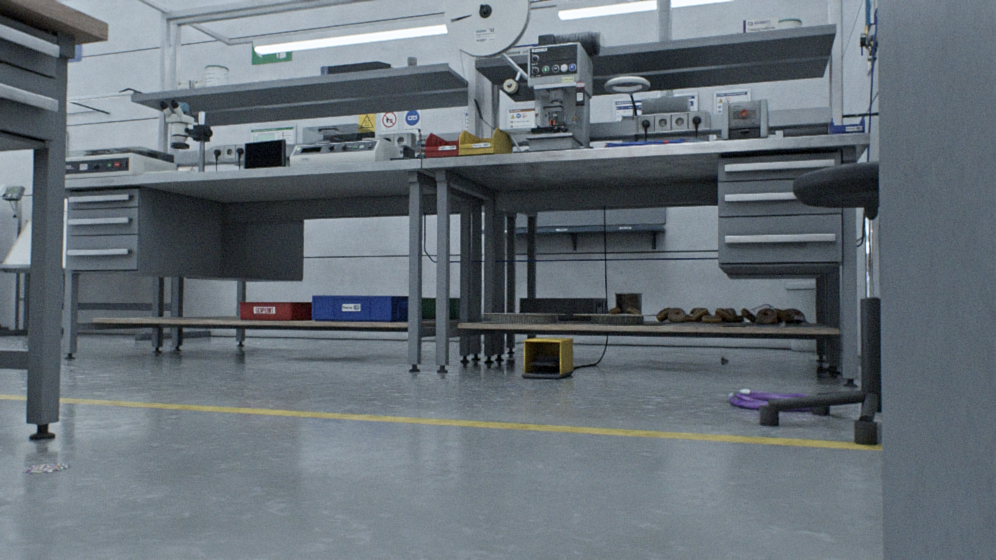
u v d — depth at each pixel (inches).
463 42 132.07
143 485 46.97
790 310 147.31
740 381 114.49
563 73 124.61
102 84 279.58
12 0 57.14
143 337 230.08
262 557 33.77
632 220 216.97
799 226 109.06
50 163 63.25
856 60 174.08
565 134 121.41
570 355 122.77
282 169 134.14
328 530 37.86
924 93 12.36
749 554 34.57
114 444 60.52
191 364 140.27
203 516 40.21
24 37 58.55
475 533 37.50
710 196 137.43
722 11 211.80
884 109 16.21
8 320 289.95
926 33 12.19
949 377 10.85
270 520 39.54
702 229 211.49
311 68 252.25
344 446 60.25
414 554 34.30
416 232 128.64
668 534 37.53
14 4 57.60
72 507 41.83
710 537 37.08
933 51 11.72
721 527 38.77
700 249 211.48
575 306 157.75
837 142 106.23
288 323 141.81
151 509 41.52
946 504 11.06
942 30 11.15
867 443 62.03
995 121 8.70
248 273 177.53
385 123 242.97
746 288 207.36
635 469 52.41
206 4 266.31
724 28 211.48
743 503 43.52
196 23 180.52
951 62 10.64
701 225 211.61
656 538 36.87
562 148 122.30
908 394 13.80
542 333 145.66
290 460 54.74
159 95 164.84
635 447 60.56
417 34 183.48
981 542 9.34
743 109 112.49
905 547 14.16
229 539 36.32
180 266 156.59
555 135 121.92
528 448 59.87
